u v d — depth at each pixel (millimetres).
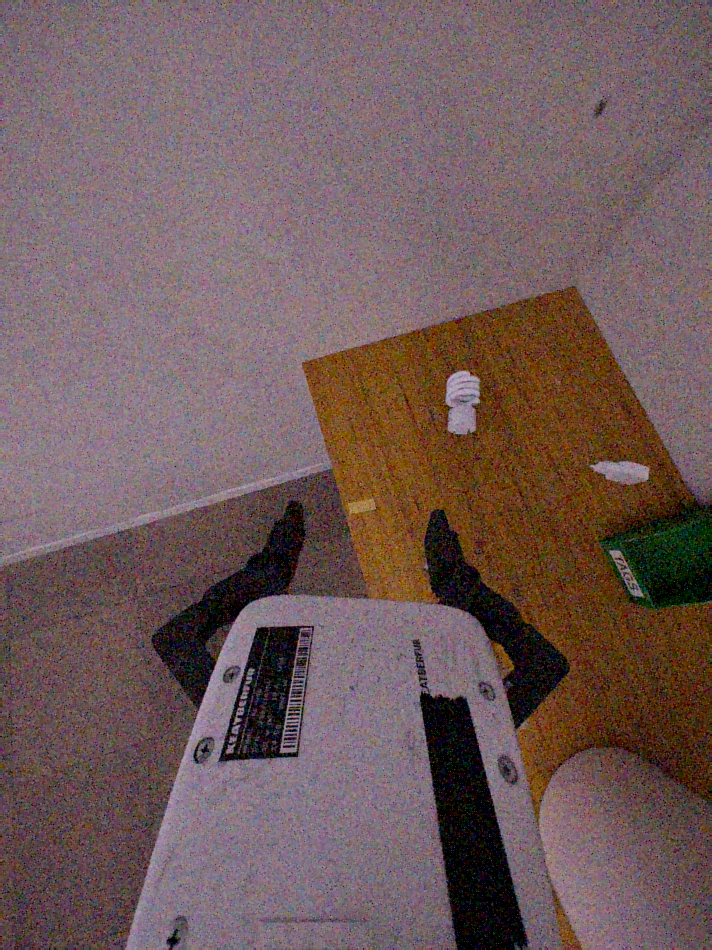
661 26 268
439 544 153
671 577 460
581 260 523
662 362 480
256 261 355
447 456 512
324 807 69
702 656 440
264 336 471
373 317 503
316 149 275
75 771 1053
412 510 492
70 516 950
